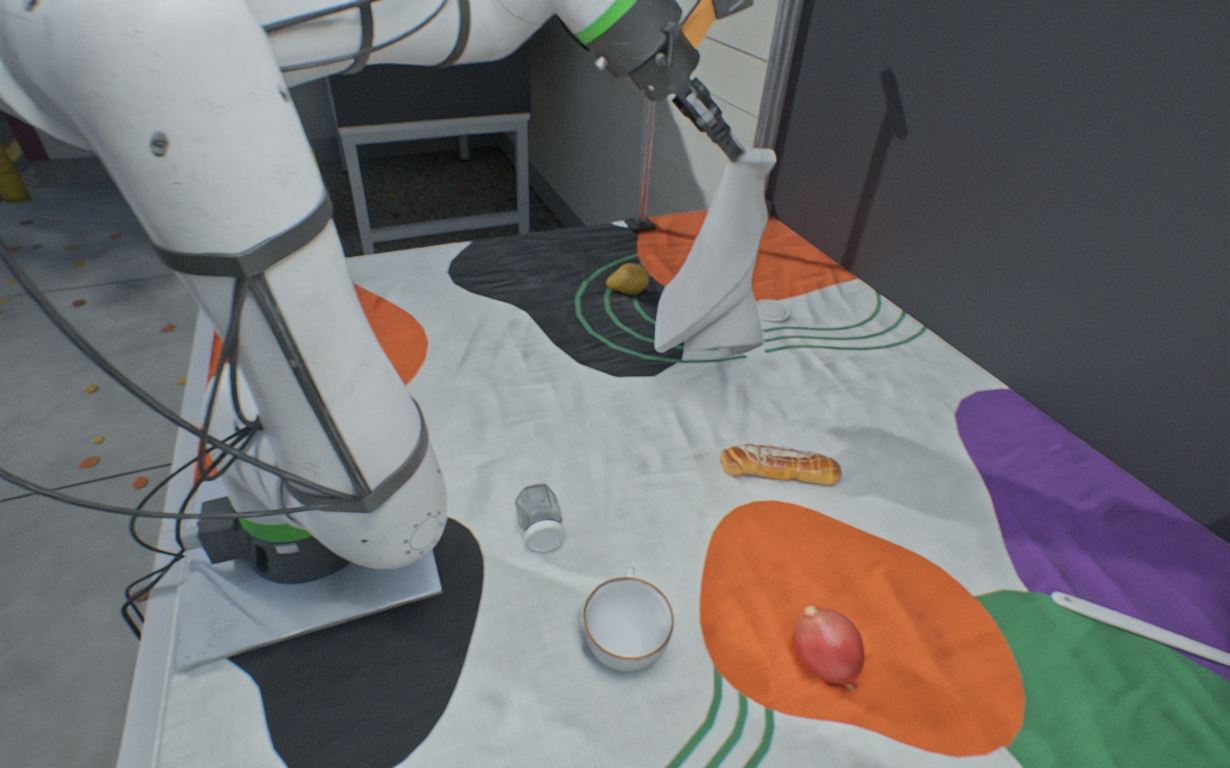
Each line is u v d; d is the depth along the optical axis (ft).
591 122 9.783
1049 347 3.460
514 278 4.521
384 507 1.792
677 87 2.331
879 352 3.971
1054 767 2.111
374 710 2.170
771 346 3.978
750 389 3.632
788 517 2.905
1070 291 3.302
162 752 2.047
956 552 2.782
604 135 9.418
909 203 4.149
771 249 5.036
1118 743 2.181
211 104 1.067
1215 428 2.841
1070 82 3.119
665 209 8.134
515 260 4.731
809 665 2.230
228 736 2.089
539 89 11.716
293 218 1.264
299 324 1.389
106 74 0.990
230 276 1.233
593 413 3.420
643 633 2.399
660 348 3.058
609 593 2.409
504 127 9.707
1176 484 3.022
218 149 1.107
